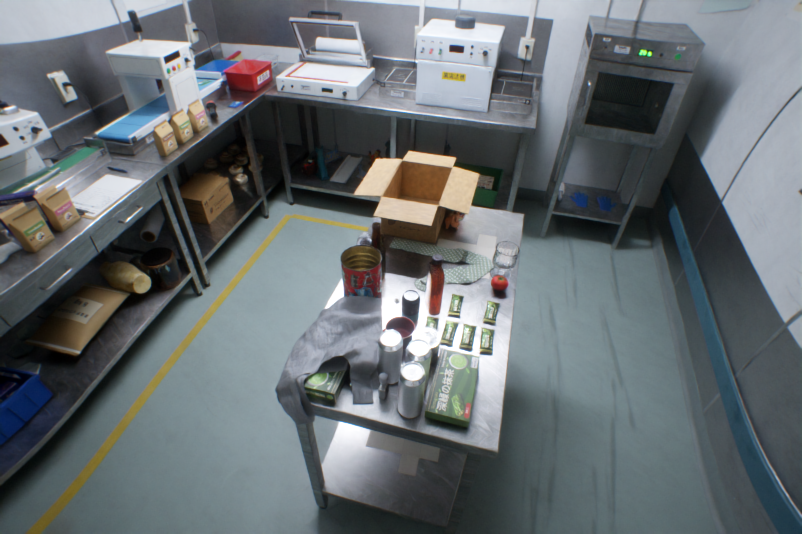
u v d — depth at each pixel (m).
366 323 1.326
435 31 2.532
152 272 2.329
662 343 2.478
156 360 2.333
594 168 3.244
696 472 1.922
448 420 1.153
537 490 1.872
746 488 1.664
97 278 2.496
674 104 2.362
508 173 3.448
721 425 1.870
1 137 1.672
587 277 2.878
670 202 2.922
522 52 2.847
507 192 3.250
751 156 2.055
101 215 1.832
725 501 1.756
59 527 1.725
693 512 1.798
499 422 1.171
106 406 2.120
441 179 1.873
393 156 2.920
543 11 2.678
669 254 2.839
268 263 2.924
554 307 2.673
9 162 1.831
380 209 1.606
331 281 2.807
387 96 2.828
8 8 2.037
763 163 1.954
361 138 3.584
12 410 1.758
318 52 3.033
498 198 3.188
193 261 2.618
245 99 2.768
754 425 1.672
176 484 1.857
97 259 2.617
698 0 2.452
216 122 2.512
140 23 2.615
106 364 2.062
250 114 3.709
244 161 3.453
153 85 2.521
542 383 2.273
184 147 2.284
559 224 3.309
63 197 1.712
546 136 3.187
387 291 1.527
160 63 2.184
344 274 1.401
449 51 2.505
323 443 2.015
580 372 2.327
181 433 2.033
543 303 2.697
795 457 1.498
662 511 1.799
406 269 1.614
